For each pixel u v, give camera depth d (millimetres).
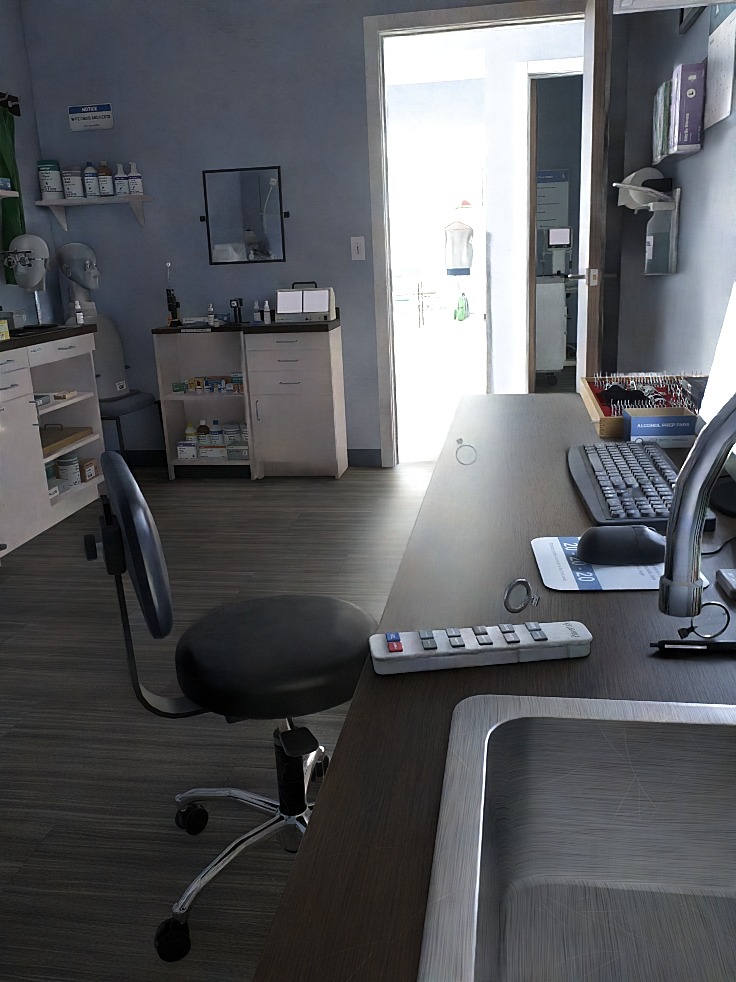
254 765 1967
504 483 1388
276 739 1536
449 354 9309
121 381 4423
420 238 15764
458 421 1897
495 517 1217
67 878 1633
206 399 4675
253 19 4109
